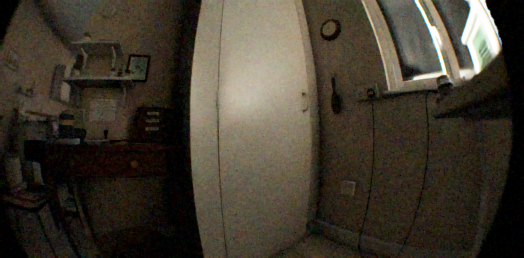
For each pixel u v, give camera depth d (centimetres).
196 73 60.5
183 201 88.5
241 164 70.3
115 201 73.9
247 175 71.8
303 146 95.9
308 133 99.5
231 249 63.7
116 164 51.9
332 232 88.1
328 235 90.3
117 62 79.9
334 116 97.9
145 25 90.0
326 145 102.9
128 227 75.5
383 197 64.2
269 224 78.0
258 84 78.2
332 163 97.9
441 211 30.0
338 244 78.7
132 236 70.2
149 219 86.4
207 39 63.4
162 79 100.1
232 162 67.9
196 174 58.4
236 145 69.5
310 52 108.7
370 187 68.7
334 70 96.4
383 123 69.0
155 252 65.1
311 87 104.7
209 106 63.2
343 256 65.3
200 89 61.3
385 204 62.1
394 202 57.5
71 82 50.6
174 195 66.6
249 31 77.0
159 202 92.9
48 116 118.1
